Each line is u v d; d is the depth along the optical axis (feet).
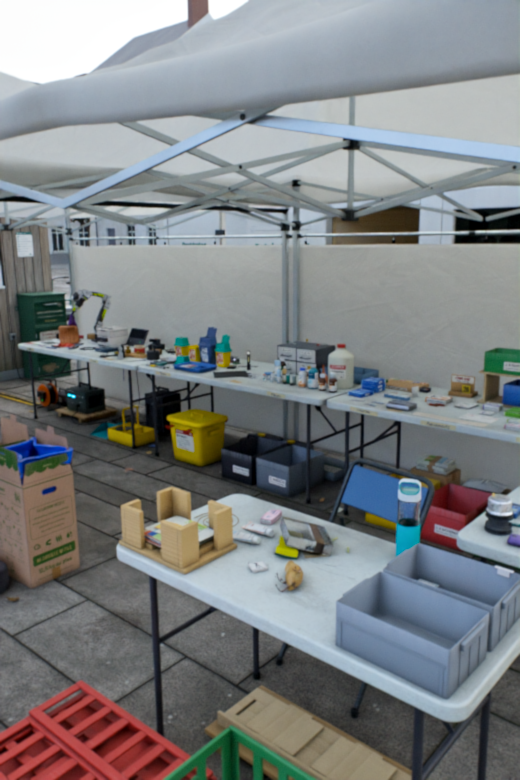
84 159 10.829
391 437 15.933
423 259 14.588
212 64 4.569
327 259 16.263
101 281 22.626
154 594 7.069
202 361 17.337
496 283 13.628
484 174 8.410
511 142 11.315
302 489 15.083
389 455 16.055
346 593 5.396
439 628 5.413
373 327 15.722
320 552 6.819
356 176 14.446
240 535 7.197
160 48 9.118
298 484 14.942
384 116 11.790
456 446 14.854
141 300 21.256
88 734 6.455
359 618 5.118
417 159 12.686
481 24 3.371
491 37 3.354
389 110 11.607
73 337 21.113
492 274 13.650
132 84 5.097
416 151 9.007
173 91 4.814
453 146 3.750
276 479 14.904
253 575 6.466
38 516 10.924
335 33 3.924
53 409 22.617
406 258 14.860
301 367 15.833
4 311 27.052
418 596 5.497
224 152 12.200
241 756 7.190
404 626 5.575
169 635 7.340
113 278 22.098
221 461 16.003
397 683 4.911
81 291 20.633
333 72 3.948
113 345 19.908
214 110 4.615
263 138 12.288
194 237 19.121
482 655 5.097
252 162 8.072
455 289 14.229
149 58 9.082
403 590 5.589
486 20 3.352
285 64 4.153
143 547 6.950
